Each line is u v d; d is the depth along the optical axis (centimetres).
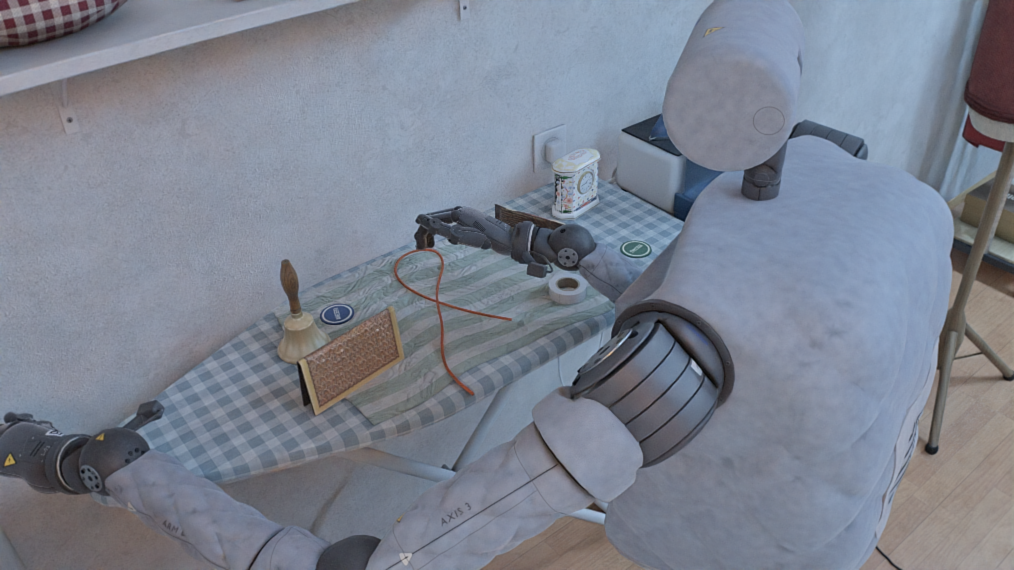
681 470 85.0
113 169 119.7
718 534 86.3
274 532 82.0
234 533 80.9
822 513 78.7
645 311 78.3
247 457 113.1
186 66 119.9
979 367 255.0
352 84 138.4
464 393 122.2
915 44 254.3
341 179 145.3
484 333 133.0
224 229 135.3
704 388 72.5
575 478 71.6
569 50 165.4
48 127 111.6
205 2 106.1
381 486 187.8
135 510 83.5
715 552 88.3
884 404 75.3
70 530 141.5
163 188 125.8
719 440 81.1
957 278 292.9
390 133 147.5
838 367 72.4
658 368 71.0
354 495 183.5
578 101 173.3
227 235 136.2
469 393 122.4
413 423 118.6
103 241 123.5
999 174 205.7
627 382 70.5
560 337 131.8
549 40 161.0
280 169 137.0
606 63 173.5
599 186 170.2
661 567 96.9
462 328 134.2
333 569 77.0
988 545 202.4
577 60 167.9
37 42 96.5
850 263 76.0
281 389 124.0
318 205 144.7
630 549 97.8
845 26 224.7
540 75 163.5
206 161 128.3
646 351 71.1
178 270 133.3
